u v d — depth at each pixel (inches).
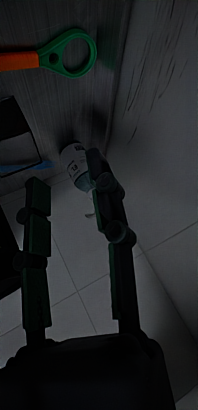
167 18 7.56
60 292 18.47
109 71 11.48
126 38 9.96
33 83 11.73
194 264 12.90
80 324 17.65
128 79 11.15
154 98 9.94
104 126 15.12
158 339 17.86
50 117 14.44
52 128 15.43
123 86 11.84
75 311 18.00
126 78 11.27
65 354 3.98
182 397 16.43
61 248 20.02
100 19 10.27
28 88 11.84
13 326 17.06
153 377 3.67
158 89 9.45
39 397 3.68
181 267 14.62
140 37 9.12
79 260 19.76
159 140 10.92
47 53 10.32
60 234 20.56
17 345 16.58
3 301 17.69
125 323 4.38
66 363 3.86
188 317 17.18
